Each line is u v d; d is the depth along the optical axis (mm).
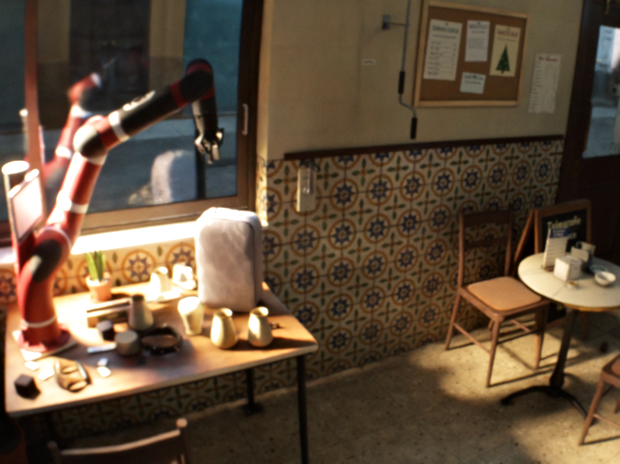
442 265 3243
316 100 2452
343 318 2904
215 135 1812
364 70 2558
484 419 2734
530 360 3299
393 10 2553
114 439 2150
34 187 1530
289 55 2305
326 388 2831
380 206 2846
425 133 2889
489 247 3449
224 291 1988
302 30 2306
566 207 3325
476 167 3183
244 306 2016
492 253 3483
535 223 3182
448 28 2764
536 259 2864
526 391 2869
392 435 2547
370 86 2604
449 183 3092
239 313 2032
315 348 1914
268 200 2445
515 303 2988
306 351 1893
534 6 3100
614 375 2414
